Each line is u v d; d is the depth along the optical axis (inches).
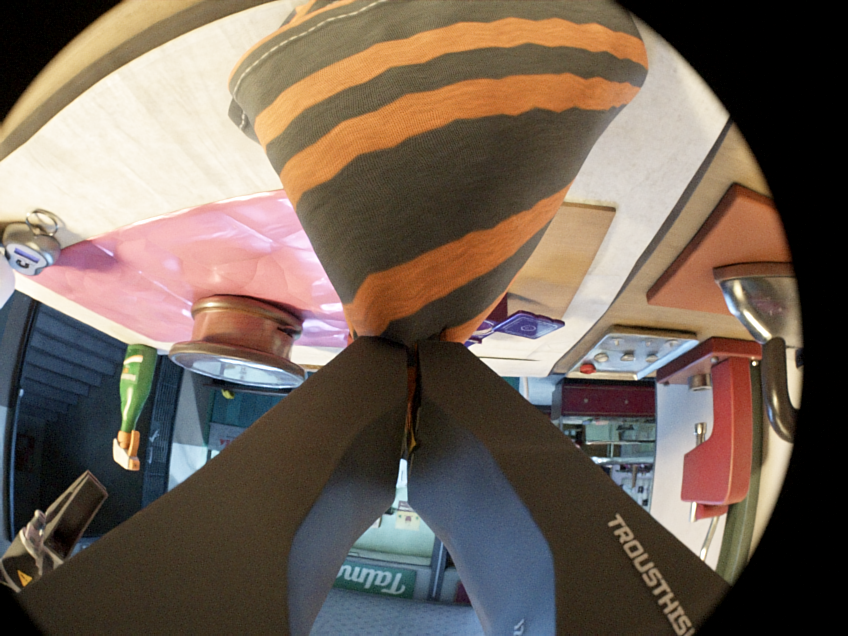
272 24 3.63
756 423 12.96
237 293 13.64
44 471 167.73
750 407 11.03
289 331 14.47
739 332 11.29
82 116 4.81
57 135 5.12
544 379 155.02
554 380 154.84
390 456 2.45
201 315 14.04
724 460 11.39
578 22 2.34
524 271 9.52
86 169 6.48
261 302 13.80
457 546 2.25
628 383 138.95
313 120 2.80
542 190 3.07
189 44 3.80
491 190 2.76
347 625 103.92
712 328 11.71
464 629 103.42
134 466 21.97
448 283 2.91
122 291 14.32
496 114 2.59
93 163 6.31
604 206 6.44
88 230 9.29
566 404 142.56
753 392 13.48
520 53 2.48
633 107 3.89
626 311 12.22
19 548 7.67
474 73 2.52
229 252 10.56
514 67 2.51
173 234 9.60
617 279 9.10
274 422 2.02
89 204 7.93
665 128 3.97
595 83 2.65
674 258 8.26
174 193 7.76
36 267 10.26
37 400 151.50
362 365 2.64
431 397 2.32
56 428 172.67
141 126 5.47
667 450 25.59
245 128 5.31
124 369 24.28
